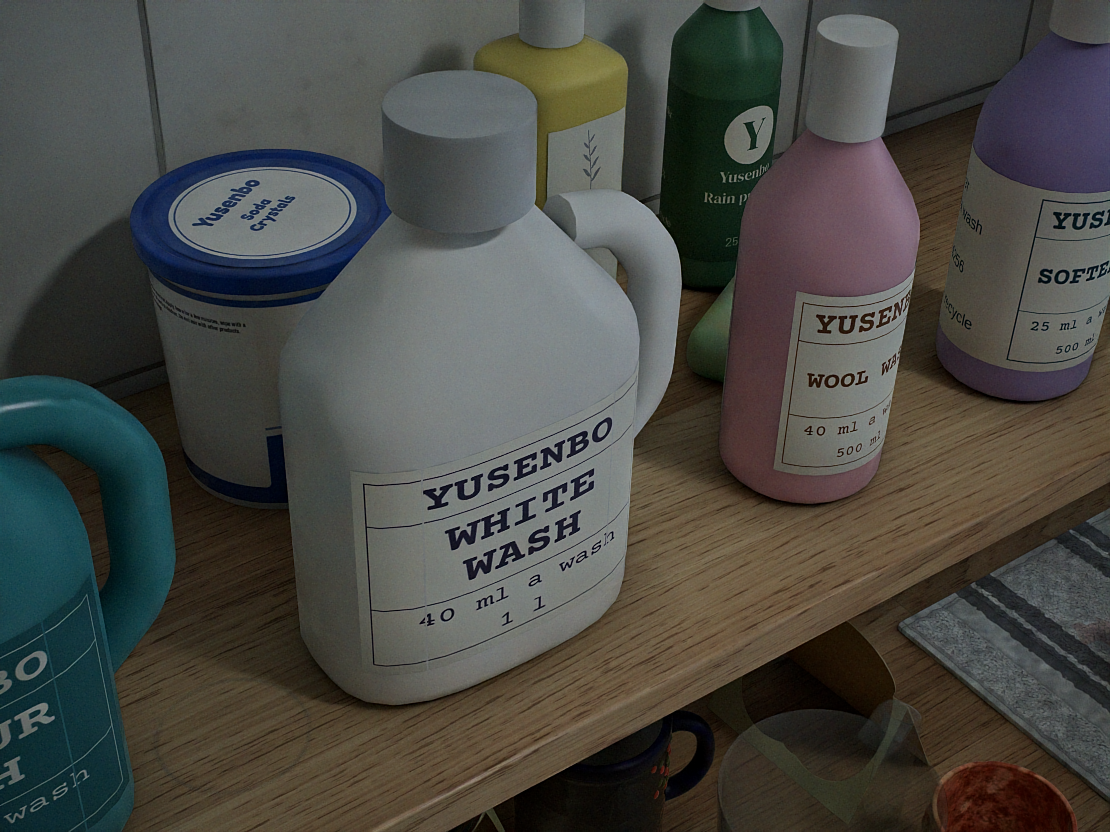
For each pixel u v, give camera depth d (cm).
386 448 56.4
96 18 70.0
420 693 63.6
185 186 71.5
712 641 67.8
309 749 62.6
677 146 85.1
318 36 76.9
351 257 67.0
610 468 63.3
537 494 61.0
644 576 70.9
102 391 79.8
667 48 90.3
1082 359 80.7
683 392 81.8
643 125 92.2
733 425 74.5
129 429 53.0
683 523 73.8
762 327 70.2
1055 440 79.4
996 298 78.6
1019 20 107.3
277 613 68.5
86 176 73.5
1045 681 113.3
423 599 60.8
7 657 50.3
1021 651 115.6
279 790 61.0
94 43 70.6
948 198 98.4
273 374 69.0
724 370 81.2
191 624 67.9
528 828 97.9
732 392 73.8
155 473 54.2
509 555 61.8
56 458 76.5
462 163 53.5
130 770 59.0
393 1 78.4
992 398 82.0
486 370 56.9
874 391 71.5
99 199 74.5
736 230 86.9
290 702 64.5
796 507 74.8
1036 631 117.2
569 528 63.2
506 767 62.4
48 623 51.0
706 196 85.6
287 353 58.6
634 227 61.6
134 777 61.3
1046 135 73.5
